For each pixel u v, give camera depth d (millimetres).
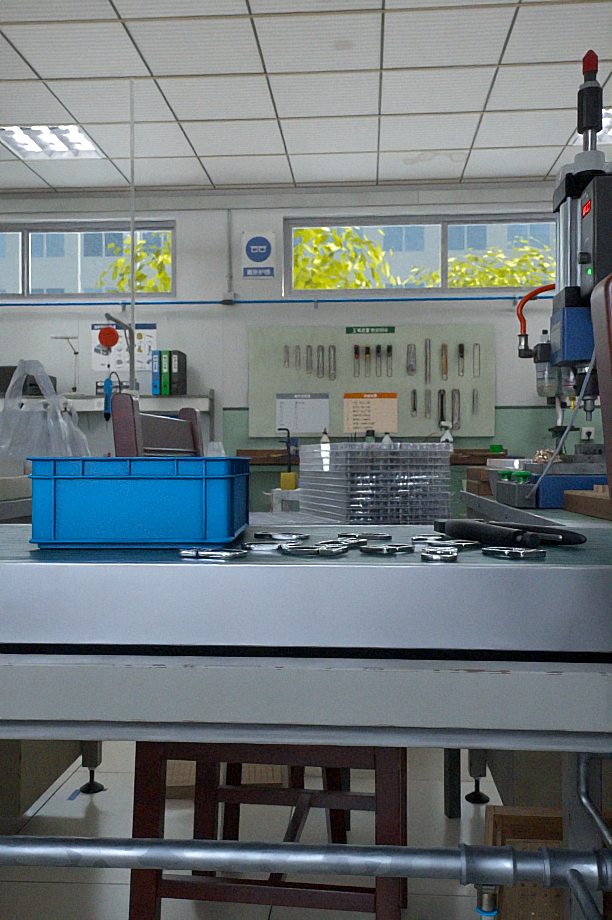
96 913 1625
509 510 1431
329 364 6479
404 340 6441
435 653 711
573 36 4249
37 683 618
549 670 596
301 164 6030
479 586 634
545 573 631
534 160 5969
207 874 1691
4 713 620
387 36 4236
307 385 6491
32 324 6681
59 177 6318
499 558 690
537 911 1161
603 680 590
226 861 831
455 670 598
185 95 4902
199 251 6591
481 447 6431
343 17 4054
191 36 4236
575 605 629
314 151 5779
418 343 6433
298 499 2581
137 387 6472
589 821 1084
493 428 6390
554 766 1754
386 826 1279
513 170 6171
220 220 6581
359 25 4127
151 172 6199
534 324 6408
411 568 638
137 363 6615
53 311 6671
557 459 1416
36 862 846
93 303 6549
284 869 828
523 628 632
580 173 1463
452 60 4489
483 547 777
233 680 608
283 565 645
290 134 5482
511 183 6426
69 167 6105
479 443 6433
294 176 6285
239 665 610
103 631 654
